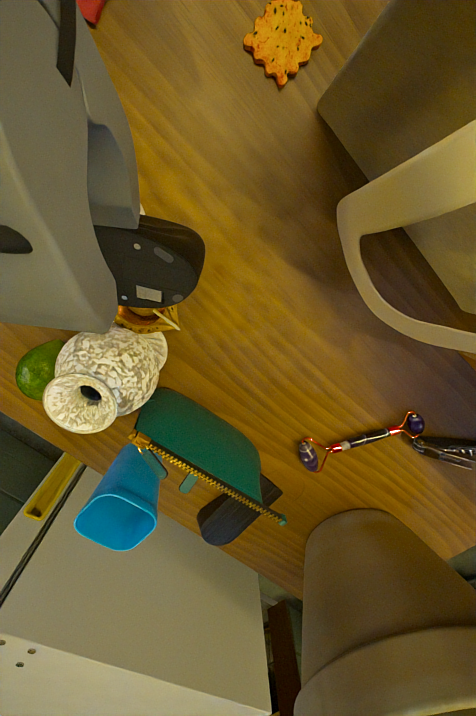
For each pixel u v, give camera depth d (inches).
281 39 9.12
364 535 14.73
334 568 13.86
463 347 8.48
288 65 9.36
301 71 9.61
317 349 13.20
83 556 18.44
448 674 8.91
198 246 9.30
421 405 14.50
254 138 10.23
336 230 11.42
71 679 15.50
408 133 8.25
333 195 10.97
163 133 10.08
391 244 11.68
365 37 6.64
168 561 21.41
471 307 11.94
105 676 15.51
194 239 9.38
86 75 3.99
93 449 14.72
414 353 13.46
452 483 16.46
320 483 16.09
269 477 15.80
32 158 3.29
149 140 10.14
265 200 10.95
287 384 13.79
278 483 15.98
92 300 5.08
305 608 14.09
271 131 10.18
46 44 3.27
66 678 15.44
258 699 17.86
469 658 9.18
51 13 3.30
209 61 9.43
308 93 9.83
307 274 11.99
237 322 12.61
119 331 9.81
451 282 11.81
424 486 16.46
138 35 9.14
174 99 9.75
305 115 10.05
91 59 4.05
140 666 15.87
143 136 10.09
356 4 9.07
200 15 9.03
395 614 10.91
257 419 14.43
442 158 4.74
